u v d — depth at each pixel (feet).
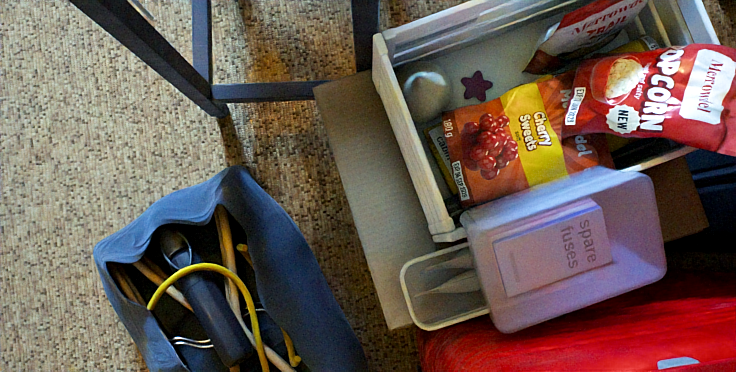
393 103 2.165
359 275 3.498
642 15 2.376
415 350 3.463
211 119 3.575
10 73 3.601
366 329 3.474
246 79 3.594
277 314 3.069
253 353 3.196
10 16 3.629
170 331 3.222
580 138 2.157
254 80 3.593
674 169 2.521
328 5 3.629
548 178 2.172
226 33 3.617
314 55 3.604
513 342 1.820
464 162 2.242
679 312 1.891
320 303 3.155
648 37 2.246
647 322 1.815
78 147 3.563
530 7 2.312
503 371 1.497
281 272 3.098
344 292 3.491
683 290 2.324
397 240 2.498
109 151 3.561
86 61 3.605
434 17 2.040
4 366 3.462
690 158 2.690
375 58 2.177
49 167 3.554
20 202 3.538
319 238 3.516
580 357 1.494
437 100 2.342
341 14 3.624
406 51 2.299
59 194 3.541
